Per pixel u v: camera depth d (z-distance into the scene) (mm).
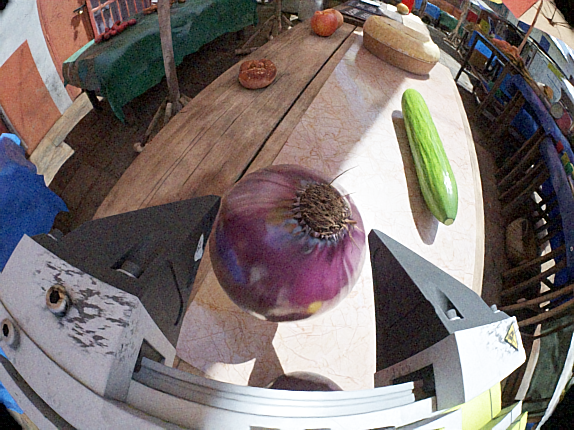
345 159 294
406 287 63
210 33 1403
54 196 686
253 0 1608
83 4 843
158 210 68
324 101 350
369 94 374
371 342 192
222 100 343
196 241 69
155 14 1039
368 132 323
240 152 293
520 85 878
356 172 285
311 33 516
